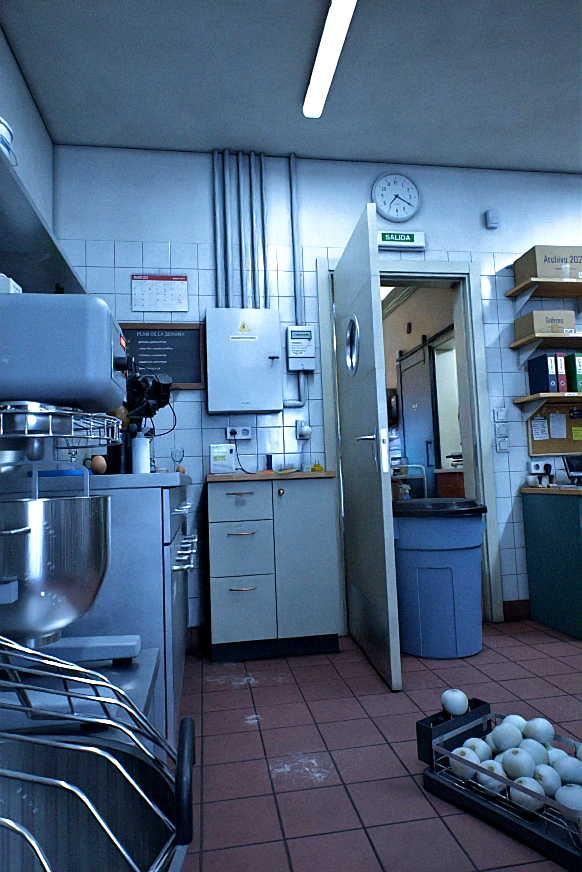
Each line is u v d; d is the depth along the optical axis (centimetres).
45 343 103.1
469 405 332.3
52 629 103.2
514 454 329.4
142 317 301.5
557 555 294.8
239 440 303.8
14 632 99.4
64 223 299.7
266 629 264.9
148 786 55.6
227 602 263.2
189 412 300.9
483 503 323.3
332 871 122.0
